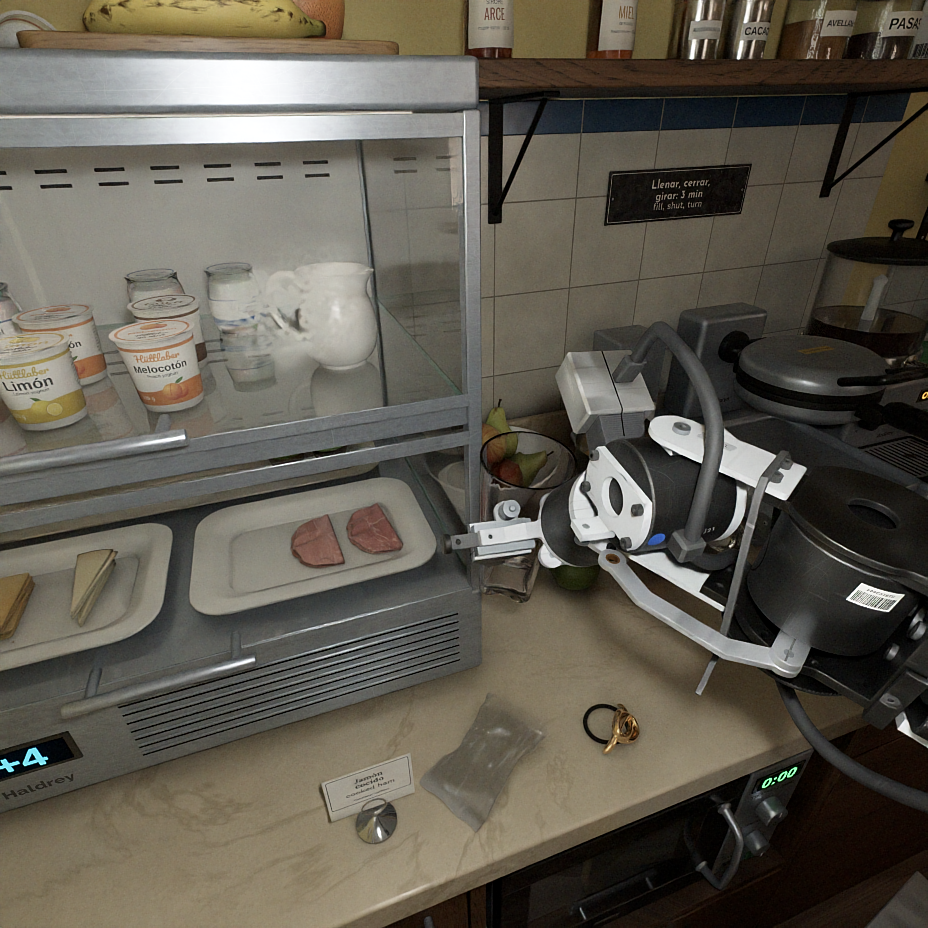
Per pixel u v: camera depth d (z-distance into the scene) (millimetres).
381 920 498
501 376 1083
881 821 995
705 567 261
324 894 496
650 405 311
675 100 938
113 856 527
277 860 520
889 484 238
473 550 371
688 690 665
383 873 508
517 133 880
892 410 785
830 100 1032
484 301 998
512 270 987
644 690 666
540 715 640
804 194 1112
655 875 853
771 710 640
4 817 560
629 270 1064
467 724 633
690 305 1150
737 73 714
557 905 841
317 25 450
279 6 413
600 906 821
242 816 554
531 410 1145
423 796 566
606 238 1017
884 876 1266
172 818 554
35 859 527
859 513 233
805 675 245
